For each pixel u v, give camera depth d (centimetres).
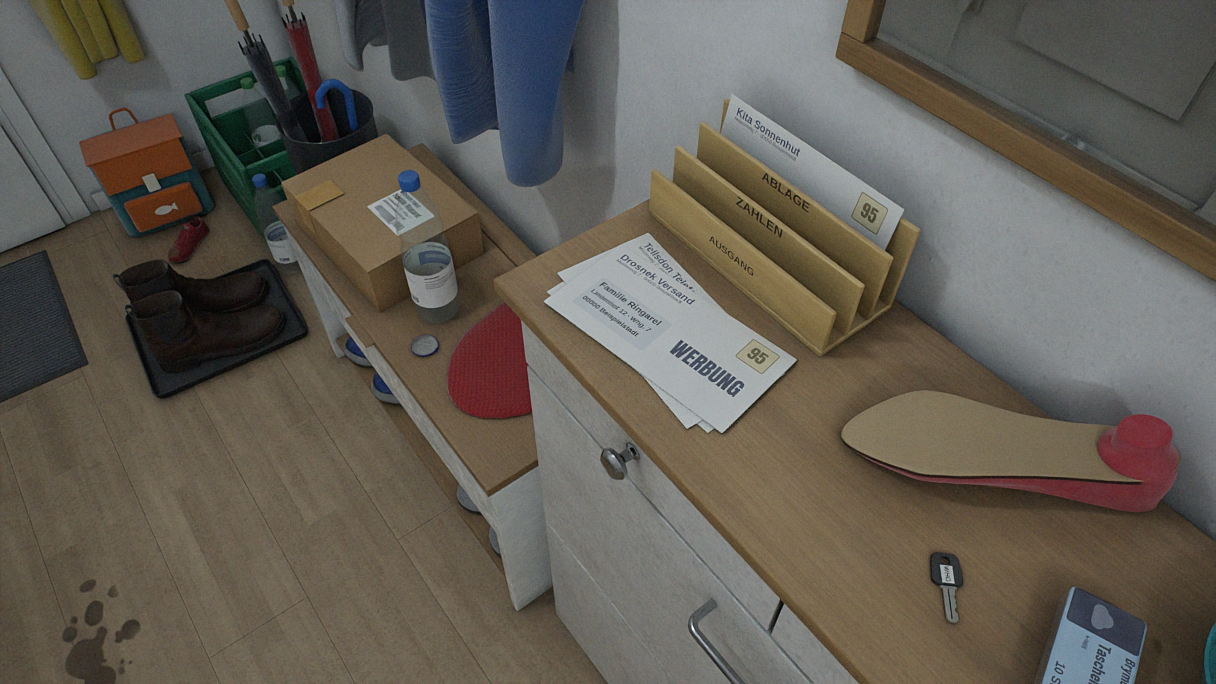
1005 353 75.2
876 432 68.0
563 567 126.7
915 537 64.4
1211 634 55.4
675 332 77.4
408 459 175.3
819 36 75.3
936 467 64.1
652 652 108.2
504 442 124.1
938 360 75.9
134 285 188.5
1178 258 56.0
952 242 74.2
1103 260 63.0
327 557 160.8
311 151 169.9
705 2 85.5
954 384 74.1
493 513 126.6
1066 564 63.0
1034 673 57.7
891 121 73.3
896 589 61.7
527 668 147.4
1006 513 65.8
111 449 176.4
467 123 111.4
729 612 78.6
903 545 64.0
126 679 145.5
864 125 76.0
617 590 107.6
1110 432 64.3
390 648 149.5
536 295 80.9
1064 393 71.9
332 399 185.3
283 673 146.5
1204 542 64.1
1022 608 60.7
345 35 129.0
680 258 84.3
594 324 78.0
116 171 203.3
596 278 81.9
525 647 149.8
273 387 187.4
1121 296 63.2
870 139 76.2
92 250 216.0
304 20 167.4
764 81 84.0
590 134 117.9
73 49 189.1
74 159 214.1
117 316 201.1
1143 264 60.5
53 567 159.0
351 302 142.3
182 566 159.4
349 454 176.0
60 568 158.9
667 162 105.3
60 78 200.3
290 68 224.9
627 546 95.0
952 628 59.7
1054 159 60.0
